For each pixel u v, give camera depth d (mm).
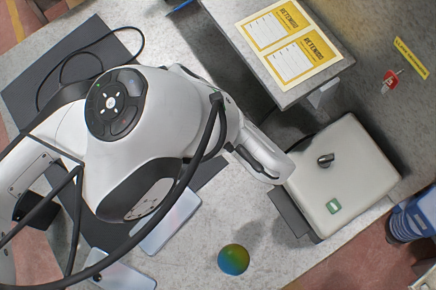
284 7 718
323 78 659
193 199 856
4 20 2211
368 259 1576
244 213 850
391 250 1582
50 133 430
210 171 887
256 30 701
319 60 671
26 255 1655
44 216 820
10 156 418
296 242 819
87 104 361
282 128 918
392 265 1557
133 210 403
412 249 1574
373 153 728
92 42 1034
